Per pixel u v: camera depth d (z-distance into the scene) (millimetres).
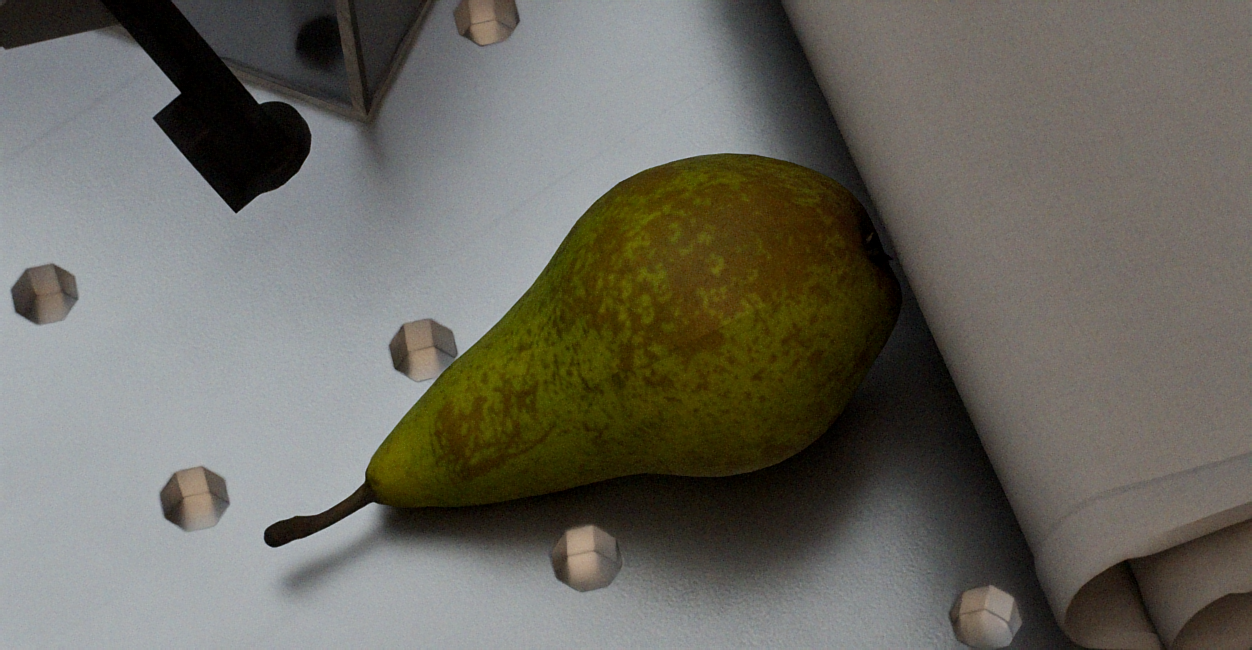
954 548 641
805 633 635
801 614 636
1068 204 602
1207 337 584
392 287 666
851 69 628
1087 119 616
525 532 644
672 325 602
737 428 609
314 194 675
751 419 608
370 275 668
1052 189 604
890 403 654
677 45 689
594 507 646
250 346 661
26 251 671
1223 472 564
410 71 687
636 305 604
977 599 643
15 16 424
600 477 630
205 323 664
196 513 660
